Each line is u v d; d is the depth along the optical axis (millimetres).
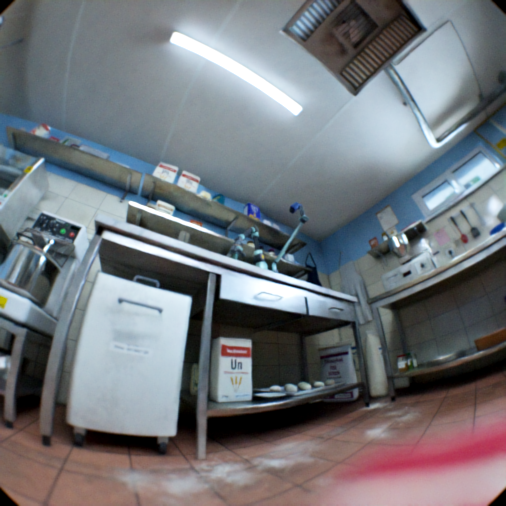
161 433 491
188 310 792
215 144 1750
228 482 348
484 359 871
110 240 702
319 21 748
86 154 1199
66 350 811
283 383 1528
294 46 1030
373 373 1374
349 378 1451
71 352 825
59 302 759
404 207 1991
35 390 432
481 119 1112
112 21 698
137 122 1478
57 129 1323
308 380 1600
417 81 1068
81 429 368
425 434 404
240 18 858
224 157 1875
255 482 351
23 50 507
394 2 512
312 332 1682
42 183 959
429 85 1060
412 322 1578
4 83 638
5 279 432
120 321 611
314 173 2033
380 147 1698
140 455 426
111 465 306
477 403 409
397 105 1304
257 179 2113
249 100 1408
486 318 977
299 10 663
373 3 571
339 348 1699
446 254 1459
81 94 1125
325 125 1571
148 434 467
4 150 693
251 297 952
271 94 1316
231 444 656
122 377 524
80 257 941
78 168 1288
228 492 297
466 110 1112
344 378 1477
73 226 847
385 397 1216
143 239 784
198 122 1553
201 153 1824
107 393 468
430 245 1629
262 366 1512
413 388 1223
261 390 1138
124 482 248
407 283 1256
